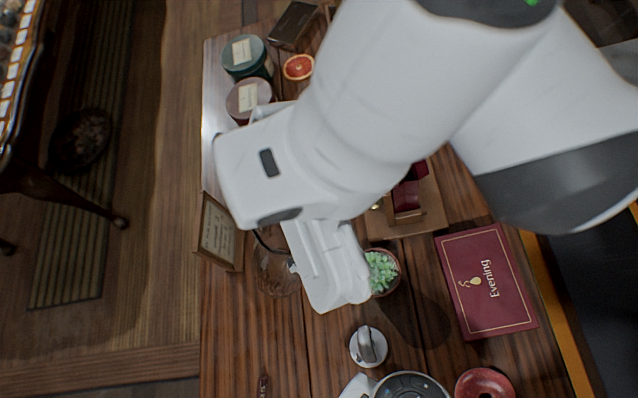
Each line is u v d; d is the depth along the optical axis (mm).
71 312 1977
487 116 214
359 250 288
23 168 1500
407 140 183
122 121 2412
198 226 683
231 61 941
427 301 703
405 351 681
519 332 648
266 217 237
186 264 1912
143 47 2635
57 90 2698
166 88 2423
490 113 213
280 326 752
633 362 1075
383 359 679
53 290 2053
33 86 1649
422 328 688
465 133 231
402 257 744
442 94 156
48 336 1958
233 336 768
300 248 338
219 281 821
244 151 243
